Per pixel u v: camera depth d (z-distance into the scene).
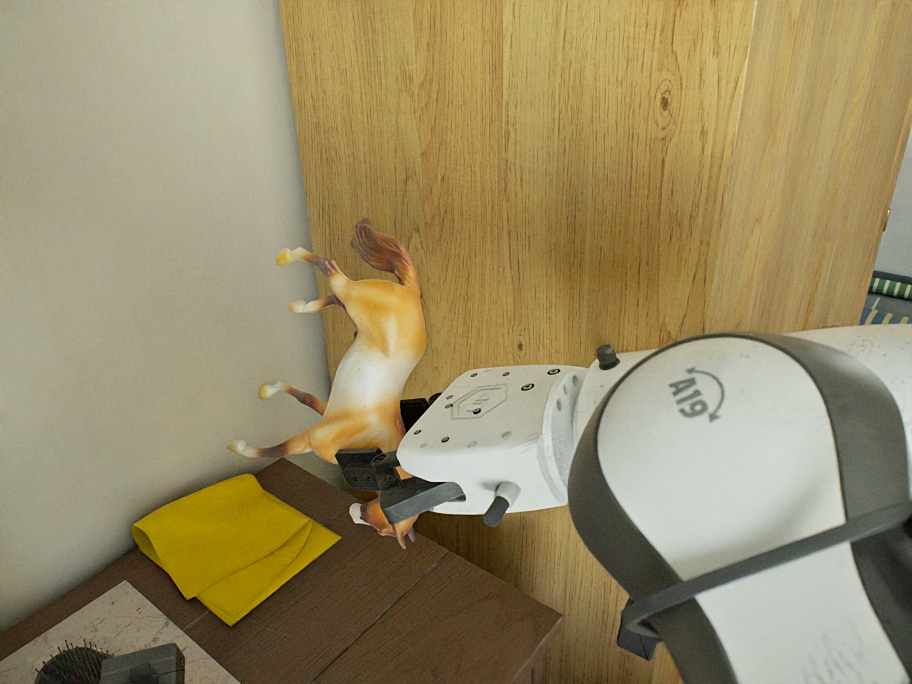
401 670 0.679
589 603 0.860
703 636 0.168
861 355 0.280
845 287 1.278
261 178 0.863
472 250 0.757
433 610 0.743
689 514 0.181
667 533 0.184
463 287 0.787
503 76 0.649
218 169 0.812
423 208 0.779
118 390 0.787
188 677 0.677
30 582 0.765
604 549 0.202
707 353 0.208
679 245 0.604
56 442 0.746
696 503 0.181
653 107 0.572
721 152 0.551
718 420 0.189
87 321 0.738
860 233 1.244
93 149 0.696
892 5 0.904
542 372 0.422
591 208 0.644
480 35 0.648
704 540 0.177
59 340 0.720
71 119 0.672
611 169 0.616
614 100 0.590
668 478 0.189
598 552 0.204
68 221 0.695
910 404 0.261
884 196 1.403
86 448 0.775
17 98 0.632
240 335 0.902
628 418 0.207
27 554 0.754
